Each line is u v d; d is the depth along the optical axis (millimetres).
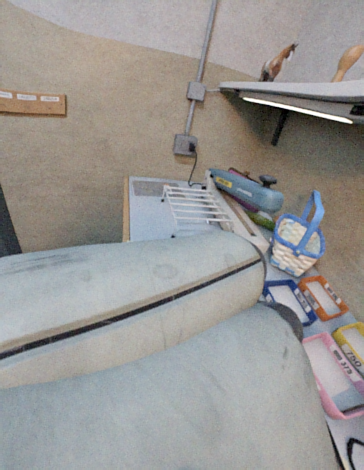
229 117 851
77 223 1047
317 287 542
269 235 738
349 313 482
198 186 975
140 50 623
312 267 628
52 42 558
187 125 828
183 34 611
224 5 580
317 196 518
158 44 620
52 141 765
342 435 269
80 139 791
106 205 1018
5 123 670
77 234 1091
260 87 488
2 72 579
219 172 739
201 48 650
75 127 755
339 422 280
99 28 560
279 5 607
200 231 671
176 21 584
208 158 965
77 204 979
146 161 918
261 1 592
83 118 740
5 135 696
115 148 851
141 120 797
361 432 278
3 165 766
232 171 920
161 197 811
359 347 392
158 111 787
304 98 391
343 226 538
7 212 902
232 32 628
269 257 628
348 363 334
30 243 1058
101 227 1095
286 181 787
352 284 499
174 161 944
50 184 882
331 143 565
